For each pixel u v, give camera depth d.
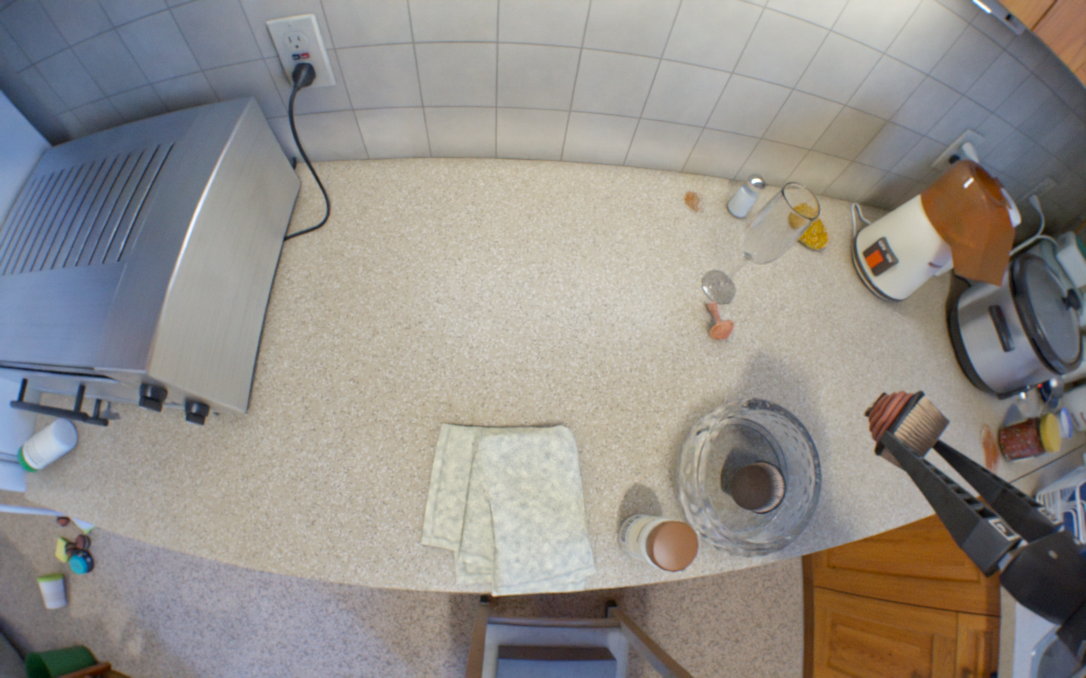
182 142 0.385
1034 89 0.343
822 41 0.404
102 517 0.377
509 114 0.566
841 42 0.398
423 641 1.091
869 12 0.346
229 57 0.412
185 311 0.338
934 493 0.180
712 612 1.181
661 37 0.438
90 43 0.313
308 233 0.573
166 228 0.337
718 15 0.399
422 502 0.450
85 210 0.339
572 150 0.636
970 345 0.545
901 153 0.561
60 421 0.385
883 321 0.603
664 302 0.574
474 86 0.516
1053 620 0.084
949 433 0.530
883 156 0.577
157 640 0.930
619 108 0.553
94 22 0.289
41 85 0.330
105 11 0.284
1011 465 0.511
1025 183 0.541
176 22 0.340
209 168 0.370
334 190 0.607
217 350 0.394
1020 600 0.101
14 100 0.331
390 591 1.145
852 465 0.500
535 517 0.424
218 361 0.395
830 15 0.366
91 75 0.358
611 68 0.488
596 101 0.543
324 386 0.490
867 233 0.609
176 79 0.418
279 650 1.012
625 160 0.655
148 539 0.381
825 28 0.385
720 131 0.581
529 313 0.551
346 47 0.436
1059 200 0.552
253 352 0.472
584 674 0.839
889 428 0.248
